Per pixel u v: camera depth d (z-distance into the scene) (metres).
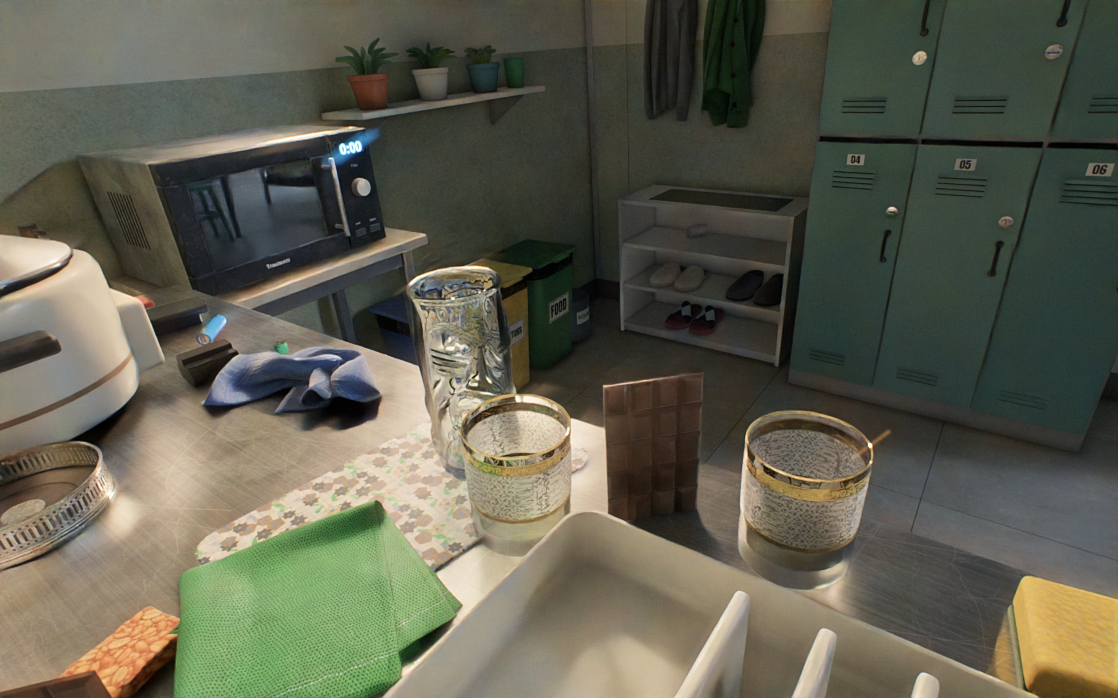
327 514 0.494
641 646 0.367
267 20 1.654
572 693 0.343
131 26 1.418
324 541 0.448
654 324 2.858
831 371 2.262
